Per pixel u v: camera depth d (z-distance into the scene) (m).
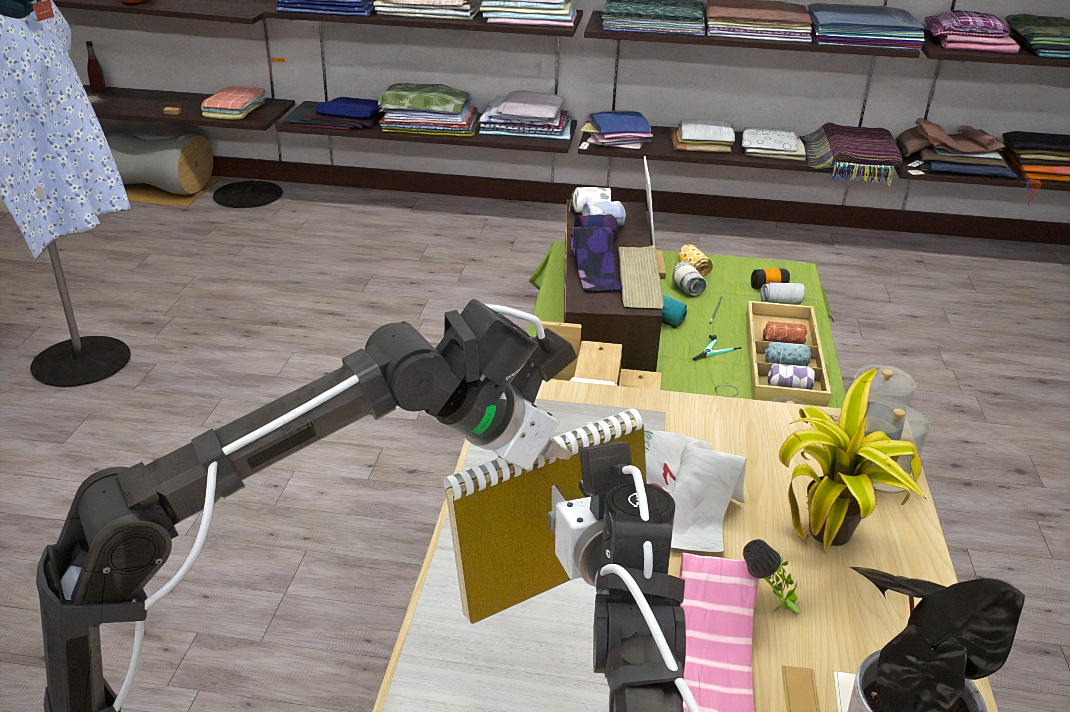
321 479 2.702
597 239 2.505
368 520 2.564
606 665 0.756
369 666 2.159
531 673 1.226
